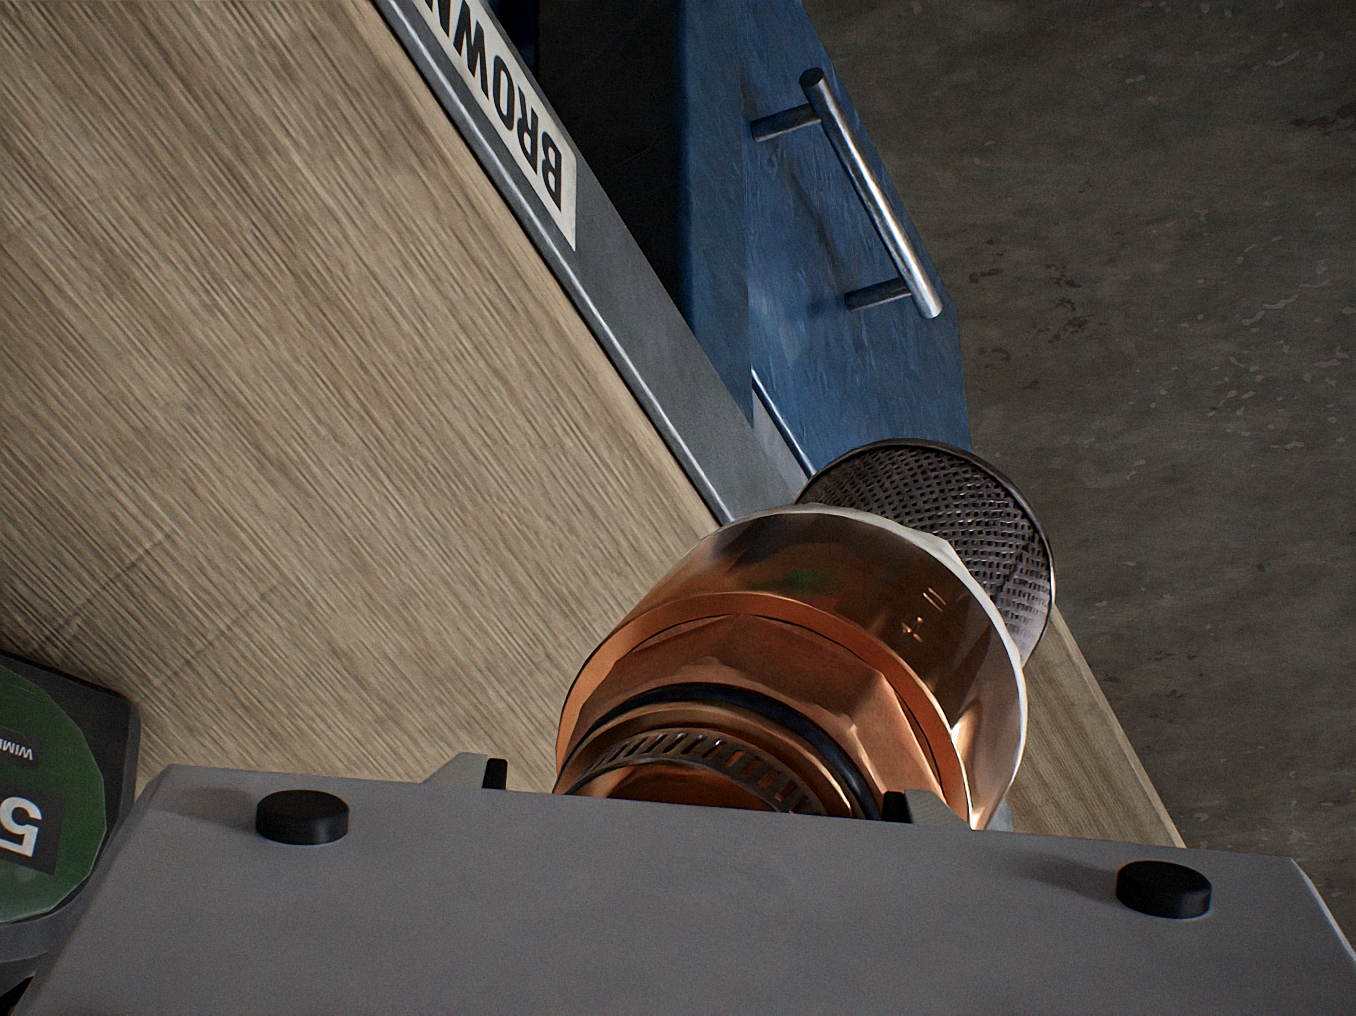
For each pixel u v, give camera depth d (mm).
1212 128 1635
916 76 1600
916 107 1619
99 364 469
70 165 433
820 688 284
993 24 1571
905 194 1674
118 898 169
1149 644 2035
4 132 428
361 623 527
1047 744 1853
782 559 302
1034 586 350
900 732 290
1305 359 1793
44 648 532
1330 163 1658
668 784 274
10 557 510
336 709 549
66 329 462
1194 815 2214
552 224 452
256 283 454
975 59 1591
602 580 517
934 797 276
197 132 428
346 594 519
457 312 459
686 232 616
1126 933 177
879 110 1621
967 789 292
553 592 519
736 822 191
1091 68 1597
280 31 412
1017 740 315
